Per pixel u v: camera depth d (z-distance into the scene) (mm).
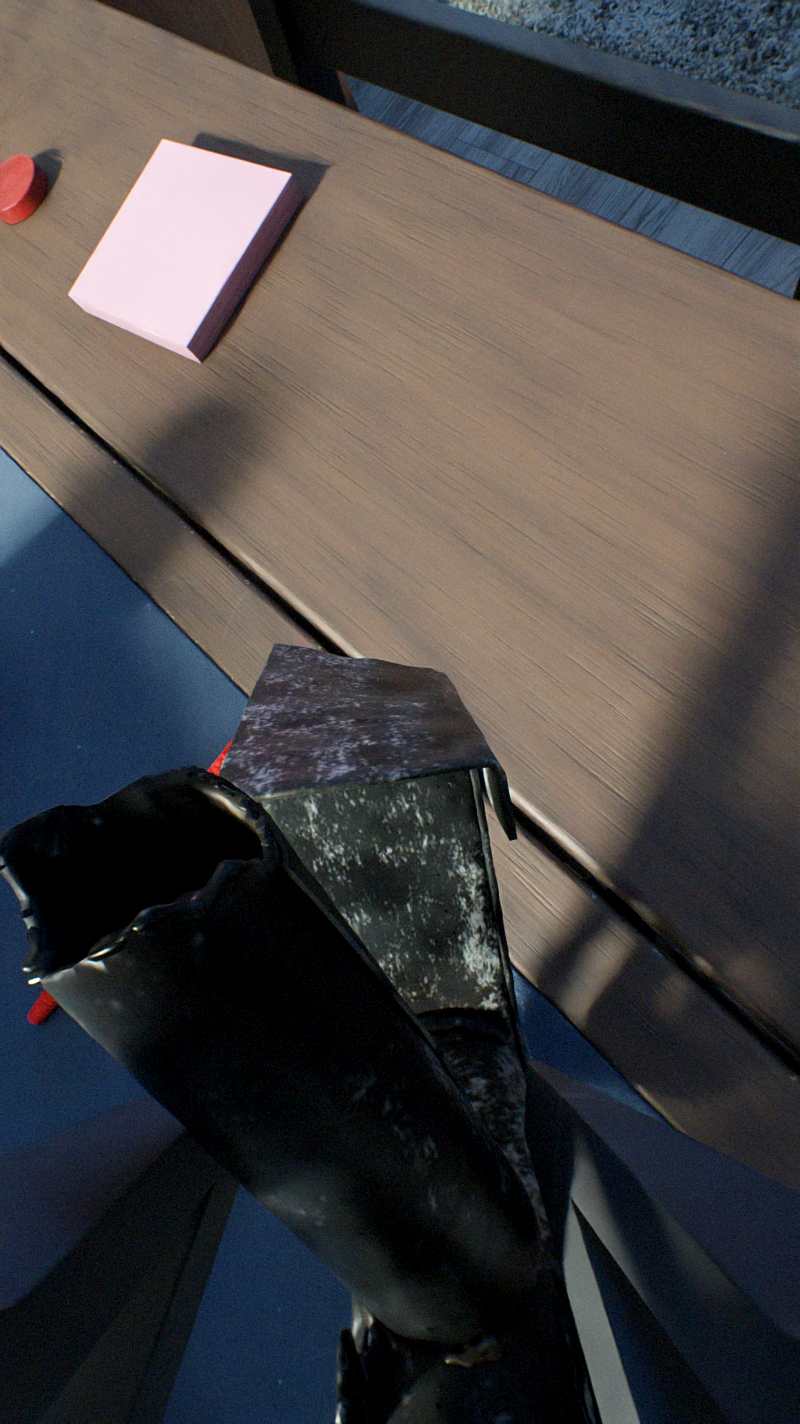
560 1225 83
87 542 280
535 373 225
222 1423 194
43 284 322
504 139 1188
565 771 197
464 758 84
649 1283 62
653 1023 177
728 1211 59
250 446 260
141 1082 61
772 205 319
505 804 84
